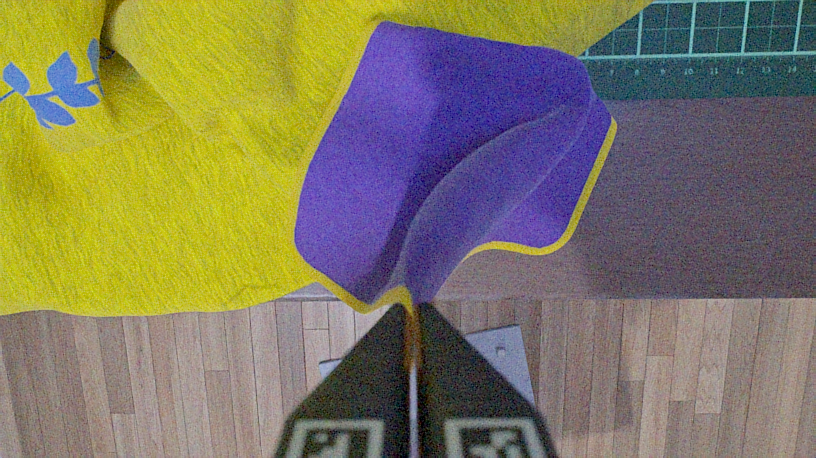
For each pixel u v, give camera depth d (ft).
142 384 4.265
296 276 1.036
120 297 1.038
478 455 0.262
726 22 0.916
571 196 0.993
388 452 0.272
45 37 0.764
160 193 0.990
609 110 0.962
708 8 0.912
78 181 1.004
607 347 4.062
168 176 0.985
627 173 0.985
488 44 0.807
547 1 0.776
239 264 1.030
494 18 0.799
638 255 1.017
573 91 0.812
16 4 0.756
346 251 0.905
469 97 0.866
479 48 0.810
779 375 4.065
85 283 1.021
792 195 0.983
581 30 0.842
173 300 1.057
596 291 1.036
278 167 0.891
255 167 0.976
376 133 0.877
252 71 0.823
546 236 1.011
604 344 4.058
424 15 0.861
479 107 0.870
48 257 0.988
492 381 0.333
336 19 0.891
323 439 0.276
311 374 4.196
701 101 0.953
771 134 0.961
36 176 0.967
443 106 0.878
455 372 0.348
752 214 0.993
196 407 4.292
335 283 0.904
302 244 0.934
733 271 1.018
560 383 4.137
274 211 1.009
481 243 0.951
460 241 0.599
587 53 0.934
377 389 0.326
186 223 1.021
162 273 1.043
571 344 4.064
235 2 0.769
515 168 0.693
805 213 0.989
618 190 0.992
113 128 0.864
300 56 0.905
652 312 3.988
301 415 0.298
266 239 1.022
